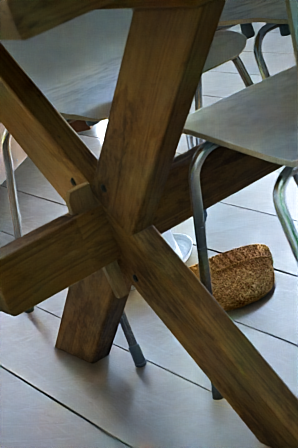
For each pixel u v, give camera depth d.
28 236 1.695
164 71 1.404
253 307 2.098
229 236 2.433
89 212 1.713
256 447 1.685
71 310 2.030
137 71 1.455
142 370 2.010
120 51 2.265
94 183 1.710
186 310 1.666
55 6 1.118
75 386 2.034
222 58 1.985
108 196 1.693
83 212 1.717
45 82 2.207
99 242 1.731
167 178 1.775
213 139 1.549
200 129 1.587
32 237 1.686
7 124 1.861
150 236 1.703
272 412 1.605
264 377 1.621
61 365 2.126
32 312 2.390
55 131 1.767
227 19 2.188
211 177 1.820
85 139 3.448
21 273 1.669
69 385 2.044
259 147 1.473
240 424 1.755
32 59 2.219
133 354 2.019
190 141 2.427
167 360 2.016
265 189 2.616
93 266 1.733
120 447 1.802
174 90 1.411
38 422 1.957
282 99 1.610
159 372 1.985
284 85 1.658
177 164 1.787
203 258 1.689
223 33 2.064
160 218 1.782
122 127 1.557
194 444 1.744
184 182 1.794
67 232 1.698
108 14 2.286
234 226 2.475
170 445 1.762
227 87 3.484
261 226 2.429
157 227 1.783
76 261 1.715
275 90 1.650
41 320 2.339
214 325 1.648
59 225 1.697
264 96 1.640
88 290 1.925
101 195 1.710
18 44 2.205
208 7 1.288
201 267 1.699
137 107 1.499
